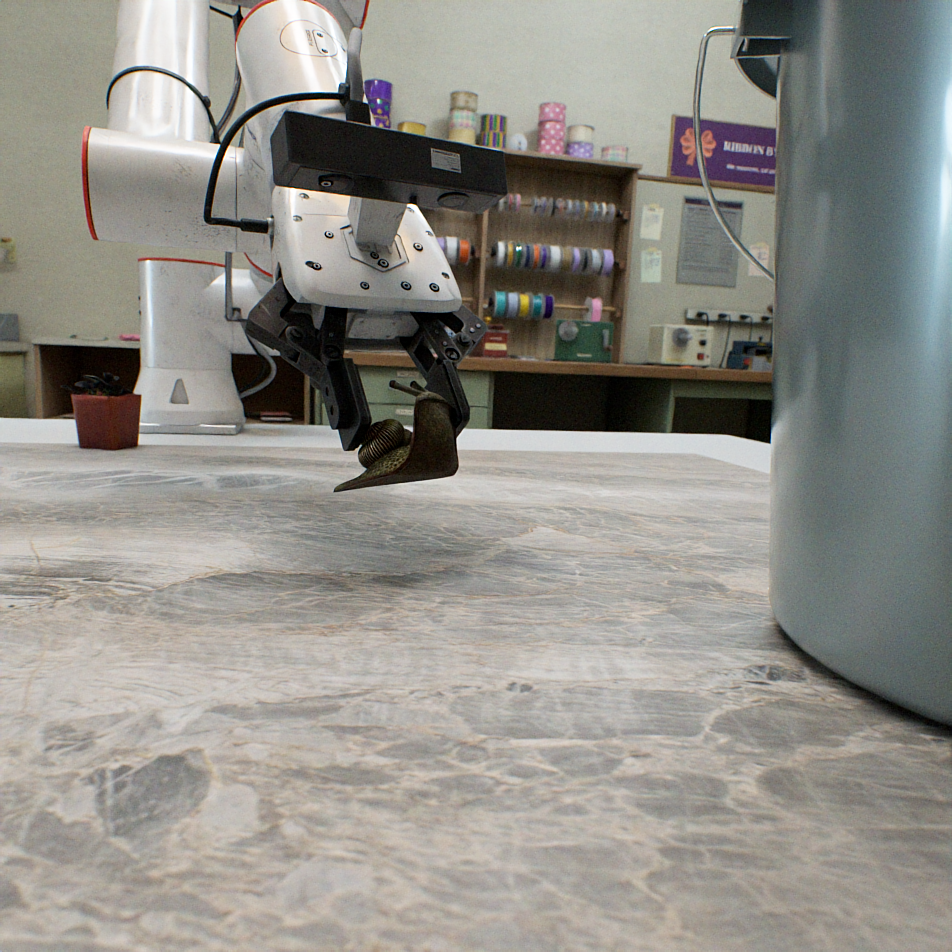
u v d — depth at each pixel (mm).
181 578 367
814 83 259
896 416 237
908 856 181
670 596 375
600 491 668
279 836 177
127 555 401
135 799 189
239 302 952
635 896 163
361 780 202
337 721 233
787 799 202
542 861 173
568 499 623
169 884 160
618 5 2995
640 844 181
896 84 225
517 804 194
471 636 309
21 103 2597
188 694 246
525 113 2986
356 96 371
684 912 159
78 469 654
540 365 2521
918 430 231
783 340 296
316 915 153
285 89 449
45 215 2673
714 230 3233
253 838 176
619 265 3056
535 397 3187
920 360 228
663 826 188
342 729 228
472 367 2470
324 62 462
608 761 217
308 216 405
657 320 3248
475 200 404
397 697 251
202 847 172
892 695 253
